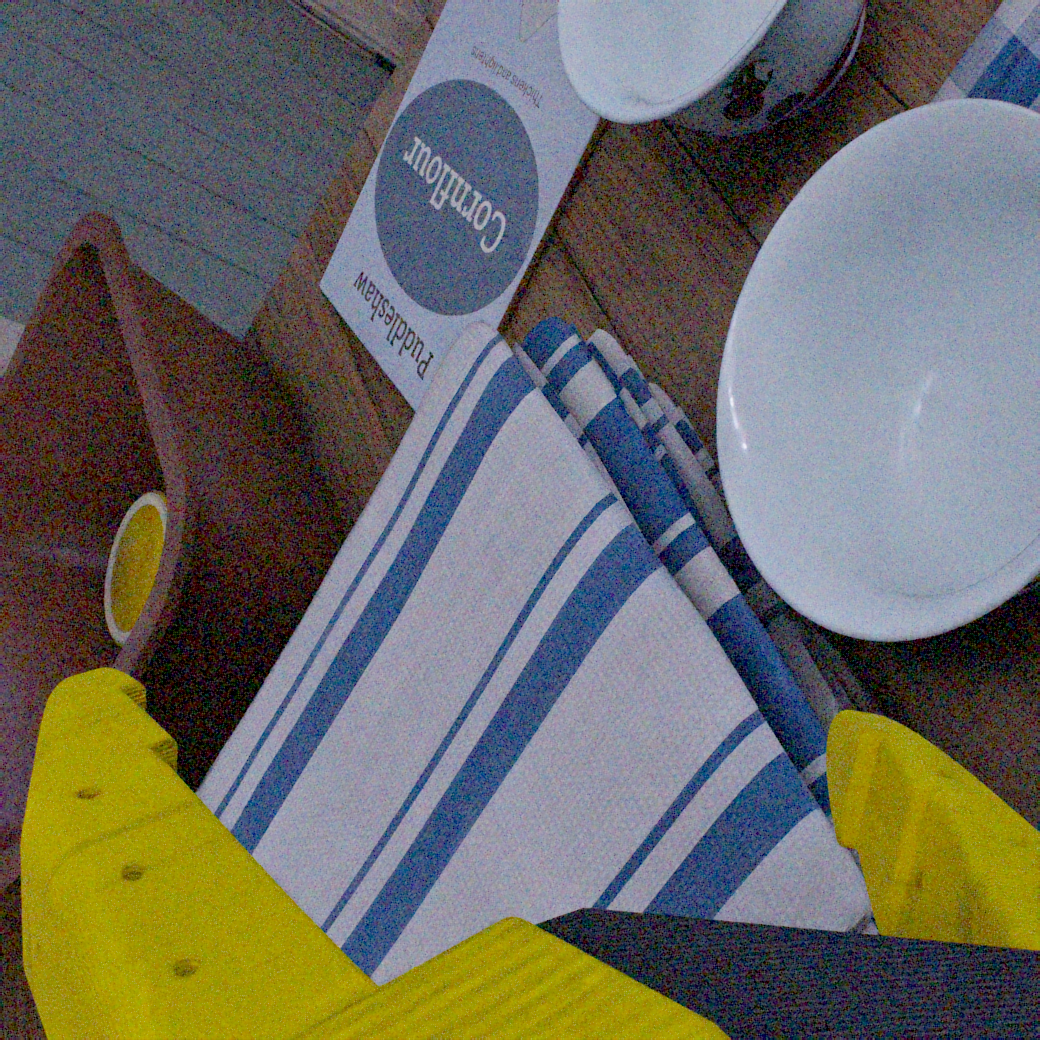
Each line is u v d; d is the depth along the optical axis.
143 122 1.053
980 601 0.196
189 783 0.403
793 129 0.314
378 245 0.444
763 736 0.204
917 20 0.292
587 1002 0.057
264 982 0.074
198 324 0.448
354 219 0.460
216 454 0.384
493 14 0.419
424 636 0.277
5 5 1.022
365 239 0.451
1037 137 0.203
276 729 0.315
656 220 0.345
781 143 0.316
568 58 0.306
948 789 0.108
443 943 0.254
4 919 0.448
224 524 0.362
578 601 0.238
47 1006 0.086
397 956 0.264
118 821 0.087
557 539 0.245
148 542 0.473
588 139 0.368
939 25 0.288
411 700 0.277
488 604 0.259
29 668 0.455
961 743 0.248
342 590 0.305
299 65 1.459
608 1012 0.056
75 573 0.503
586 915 0.069
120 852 0.084
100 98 1.027
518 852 0.241
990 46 0.272
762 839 0.198
